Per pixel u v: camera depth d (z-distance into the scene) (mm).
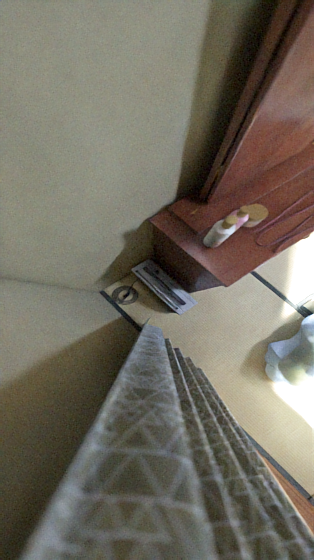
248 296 1128
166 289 944
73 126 230
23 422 215
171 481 155
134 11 172
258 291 1135
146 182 417
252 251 549
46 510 170
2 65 157
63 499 129
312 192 594
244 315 1102
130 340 819
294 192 594
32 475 182
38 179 267
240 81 311
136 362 428
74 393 312
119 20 172
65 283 698
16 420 211
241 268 538
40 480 184
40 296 505
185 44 219
